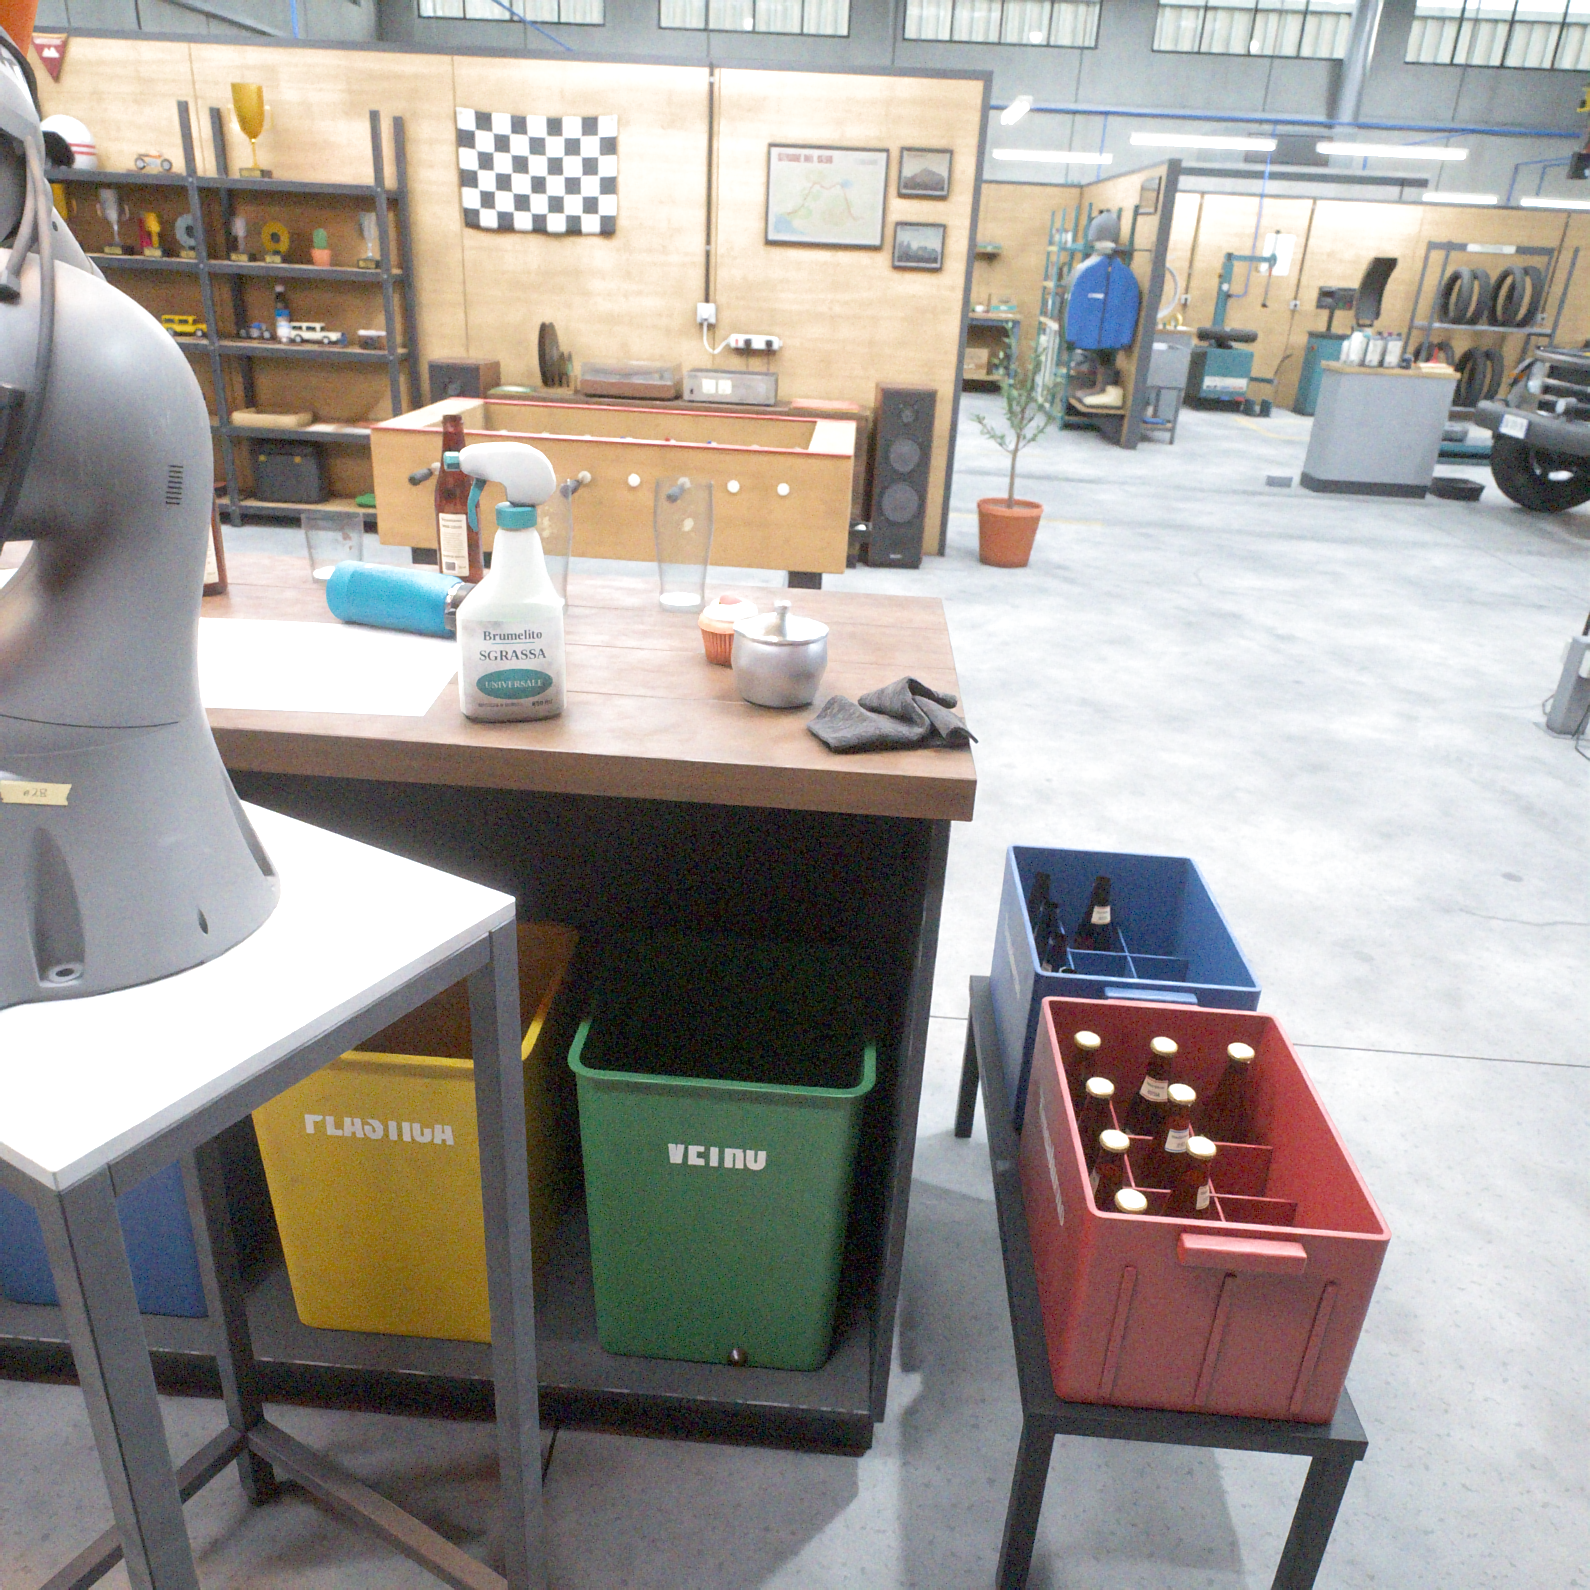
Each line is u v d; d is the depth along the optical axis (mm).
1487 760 4113
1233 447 10973
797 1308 1554
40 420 704
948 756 1205
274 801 1732
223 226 6006
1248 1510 1587
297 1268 1581
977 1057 1952
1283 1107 1522
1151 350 10194
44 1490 1533
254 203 6003
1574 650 4300
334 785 1716
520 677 1211
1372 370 8568
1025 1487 1381
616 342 6155
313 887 959
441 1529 1512
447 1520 1522
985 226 13828
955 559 6432
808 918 1753
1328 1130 1384
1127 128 16888
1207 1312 1275
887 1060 1729
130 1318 733
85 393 723
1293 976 2793
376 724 1209
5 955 790
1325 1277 1247
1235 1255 1215
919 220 5849
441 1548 1352
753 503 3620
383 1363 1586
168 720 826
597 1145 1459
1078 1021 1603
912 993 1343
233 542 6013
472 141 5821
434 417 3842
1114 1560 1517
